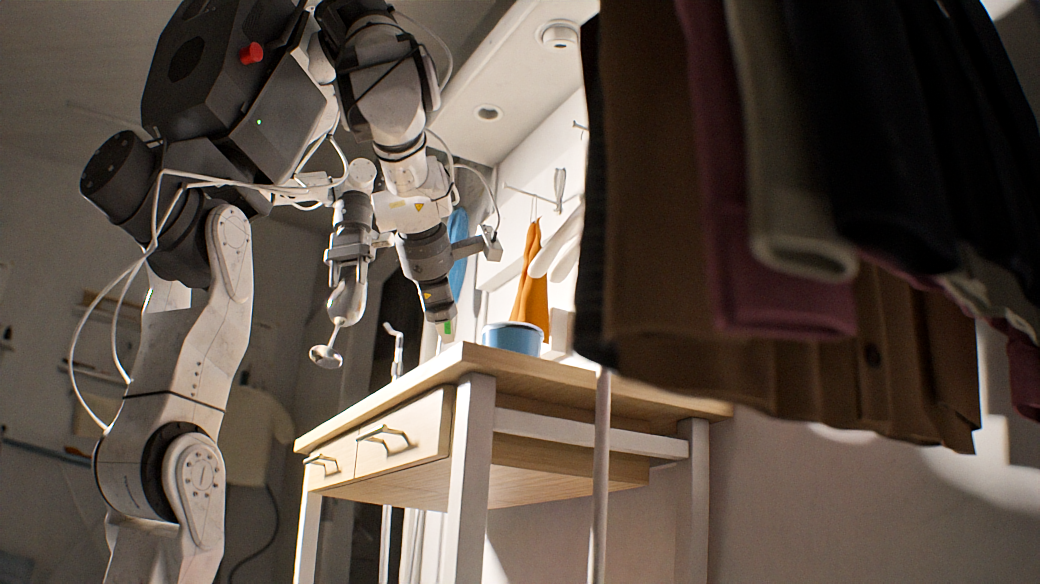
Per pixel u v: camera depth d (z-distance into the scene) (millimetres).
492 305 2098
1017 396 576
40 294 3809
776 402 516
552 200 1753
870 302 589
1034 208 546
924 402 639
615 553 1308
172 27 1044
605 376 926
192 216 928
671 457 1102
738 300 375
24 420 3531
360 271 1533
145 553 806
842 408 536
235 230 973
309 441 1604
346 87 862
